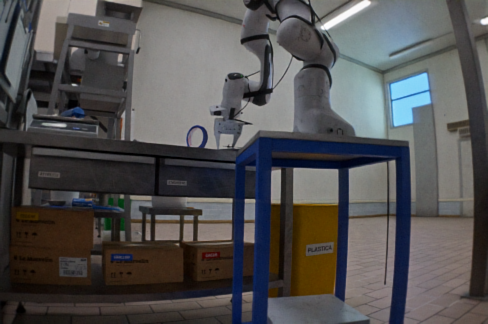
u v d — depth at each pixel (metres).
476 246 1.390
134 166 1.016
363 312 1.387
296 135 0.705
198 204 6.654
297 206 1.381
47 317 1.136
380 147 0.733
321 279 1.417
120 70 2.522
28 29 1.222
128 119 2.196
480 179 1.418
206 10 7.142
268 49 1.231
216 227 5.868
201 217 6.653
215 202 6.836
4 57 1.015
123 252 1.074
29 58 1.540
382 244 3.592
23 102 1.352
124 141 0.977
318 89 0.873
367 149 0.727
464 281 1.679
